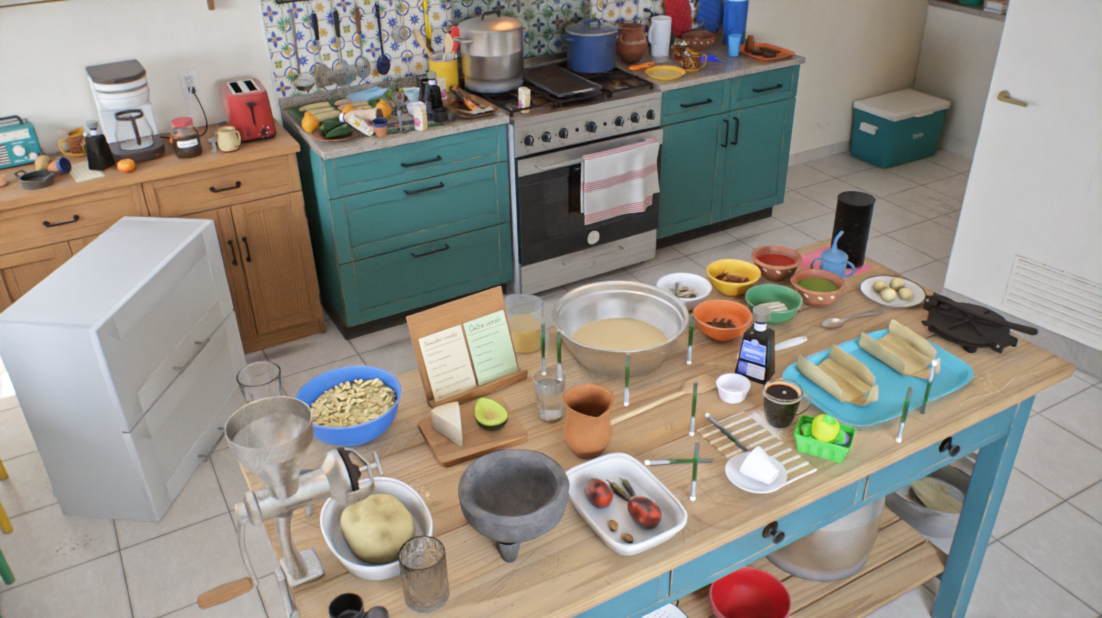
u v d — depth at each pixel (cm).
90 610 265.3
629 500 167.0
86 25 335.2
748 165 458.4
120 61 338.7
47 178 313.8
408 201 369.6
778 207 505.3
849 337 221.6
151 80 354.9
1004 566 273.1
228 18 359.1
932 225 481.3
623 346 214.7
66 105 343.6
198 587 272.4
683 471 179.9
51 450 285.8
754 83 436.0
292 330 390.8
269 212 359.4
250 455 137.2
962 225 380.1
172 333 300.3
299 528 168.1
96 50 340.5
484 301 204.1
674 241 466.1
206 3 352.6
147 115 346.0
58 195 314.8
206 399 325.5
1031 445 322.1
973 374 203.7
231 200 348.9
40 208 315.7
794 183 534.7
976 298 386.2
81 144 340.4
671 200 442.4
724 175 452.3
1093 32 315.4
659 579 169.1
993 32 523.8
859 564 244.5
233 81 360.0
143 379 284.4
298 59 374.8
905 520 284.3
